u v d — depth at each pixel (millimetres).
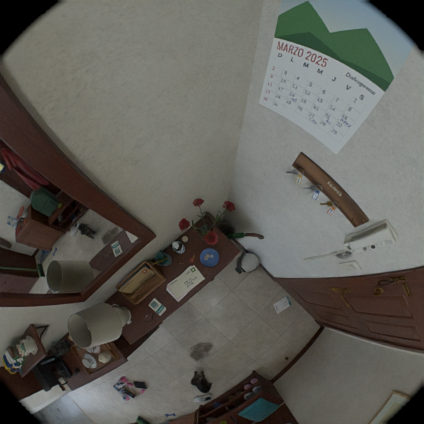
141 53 133
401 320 267
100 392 813
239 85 337
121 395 869
